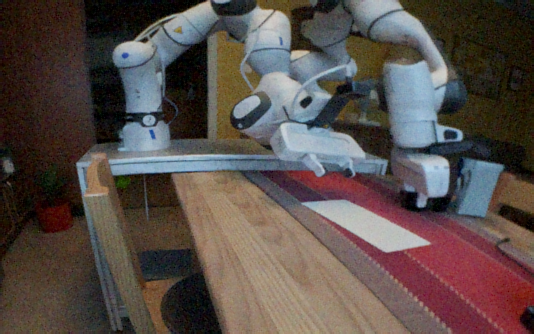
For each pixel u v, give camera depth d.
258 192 0.660
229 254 0.421
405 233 0.478
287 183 0.724
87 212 0.954
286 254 0.420
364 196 0.654
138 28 3.309
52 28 1.633
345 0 0.527
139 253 1.900
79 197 2.459
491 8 1.666
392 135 0.507
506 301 0.310
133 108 0.902
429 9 1.728
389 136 0.510
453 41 1.904
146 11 3.170
